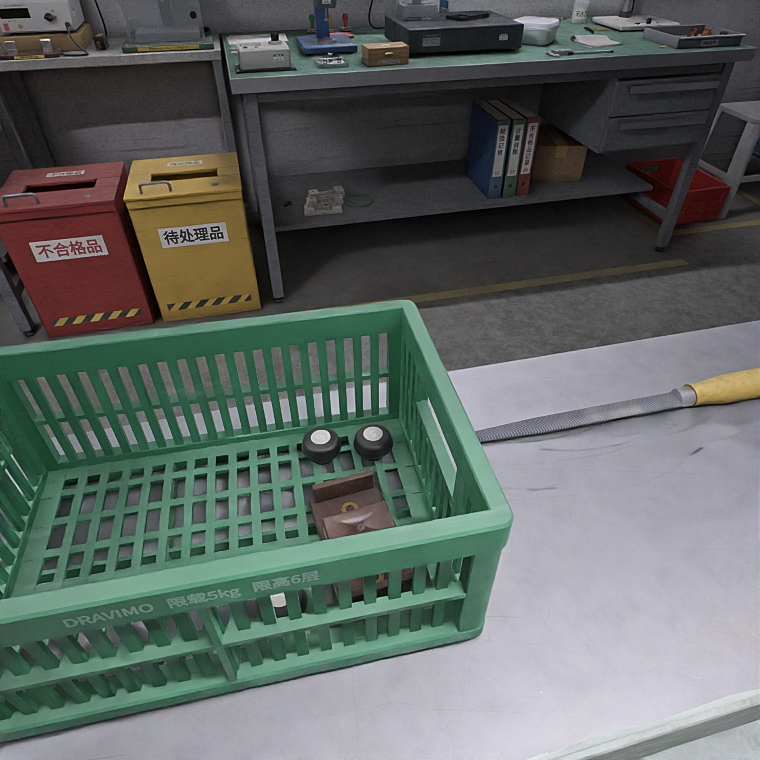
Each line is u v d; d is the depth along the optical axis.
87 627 0.242
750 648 0.340
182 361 1.896
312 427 0.458
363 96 2.427
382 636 0.327
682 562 0.384
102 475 0.426
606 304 2.161
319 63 1.737
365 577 0.277
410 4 1.870
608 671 0.330
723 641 0.344
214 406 1.729
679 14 2.533
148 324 2.060
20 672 0.267
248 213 2.634
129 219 1.934
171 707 0.316
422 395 0.397
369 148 2.578
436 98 2.508
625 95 1.956
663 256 2.449
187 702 0.318
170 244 1.887
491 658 0.336
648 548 0.393
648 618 0.355
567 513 0.415
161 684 0.305
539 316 2.099
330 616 0.291
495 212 2.790
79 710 0.297
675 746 0.272
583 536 0.400
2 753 0.299
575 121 2.196
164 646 0.279
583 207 2.835
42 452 0.416
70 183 1.860
